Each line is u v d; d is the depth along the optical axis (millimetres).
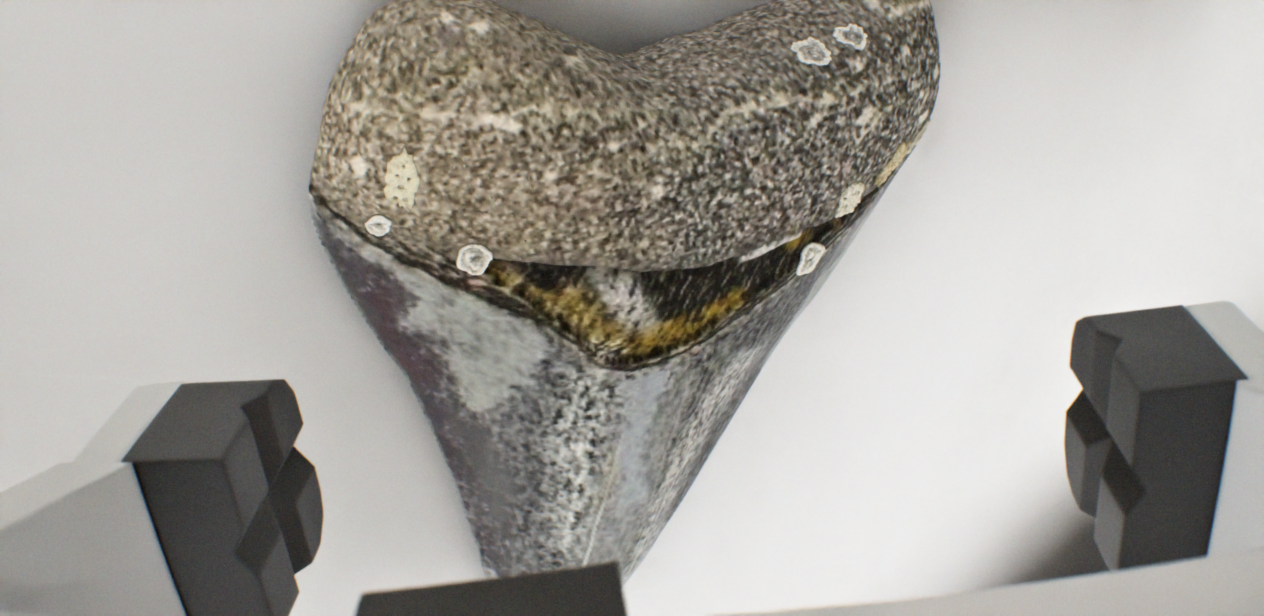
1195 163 216
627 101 139
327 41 141
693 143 140
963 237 197
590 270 143
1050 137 196
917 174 187
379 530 175
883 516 220
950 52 180
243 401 94
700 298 152
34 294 138
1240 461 79
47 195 134
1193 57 203
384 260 145
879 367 202
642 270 144
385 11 133
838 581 223
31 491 80
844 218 161
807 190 149
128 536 85
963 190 193
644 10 156
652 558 200
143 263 143
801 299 173
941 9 176
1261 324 251
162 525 87
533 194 136
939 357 207
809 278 166
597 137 136
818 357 195
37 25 124
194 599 90
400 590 52
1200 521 83
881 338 199
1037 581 253
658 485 174
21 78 126
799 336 192
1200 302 236
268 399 95
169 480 86
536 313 147
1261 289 245
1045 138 196
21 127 129
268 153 144
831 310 192
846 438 206
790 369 194
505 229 138
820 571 219
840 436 206
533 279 144
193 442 87
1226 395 79
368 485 171
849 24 150
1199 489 82
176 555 88
